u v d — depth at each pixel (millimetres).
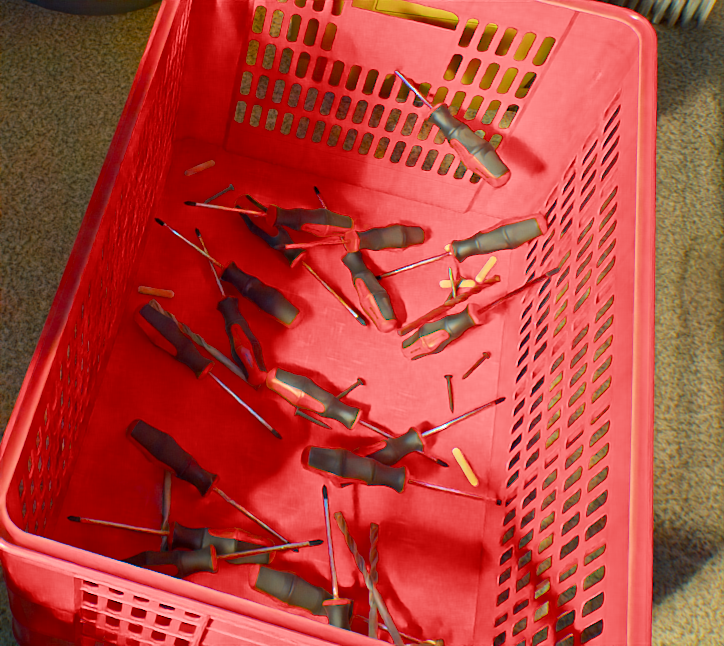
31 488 1070
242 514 1053
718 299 1235
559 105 1088
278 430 1103
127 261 1075
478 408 1092
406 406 1125
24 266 1208
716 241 1278
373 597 993
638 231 846
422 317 1162
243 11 1104
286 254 1200
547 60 1036
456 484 1082
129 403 1110
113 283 1003
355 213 1255
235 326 1135
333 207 1258
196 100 1240
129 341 1149
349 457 1023
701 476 1116
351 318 1179
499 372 1147
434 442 1105
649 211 857
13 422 730
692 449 1132
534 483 937
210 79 1204
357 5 1227
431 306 1193
